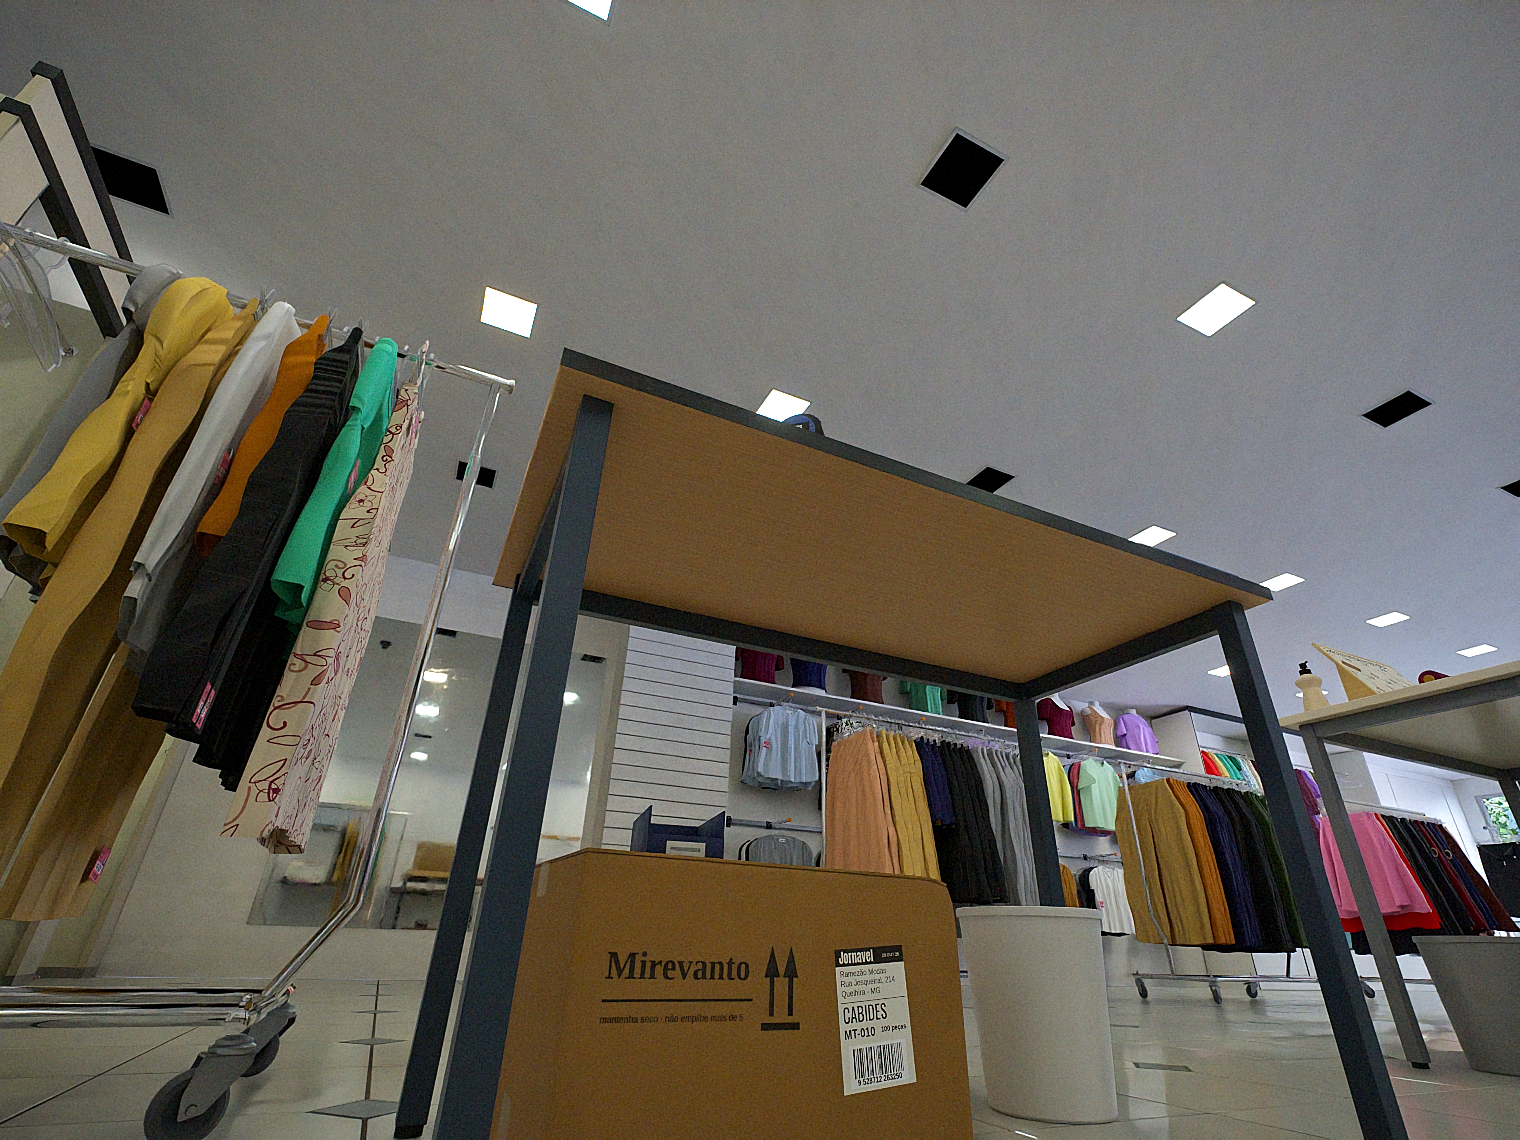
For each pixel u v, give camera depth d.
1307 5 1.957
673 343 3.117
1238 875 4.406
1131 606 1.246
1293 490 3.965
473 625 4.966
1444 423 3.445
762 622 1.349
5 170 1.693
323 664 1.068
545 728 0.630
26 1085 1.072
